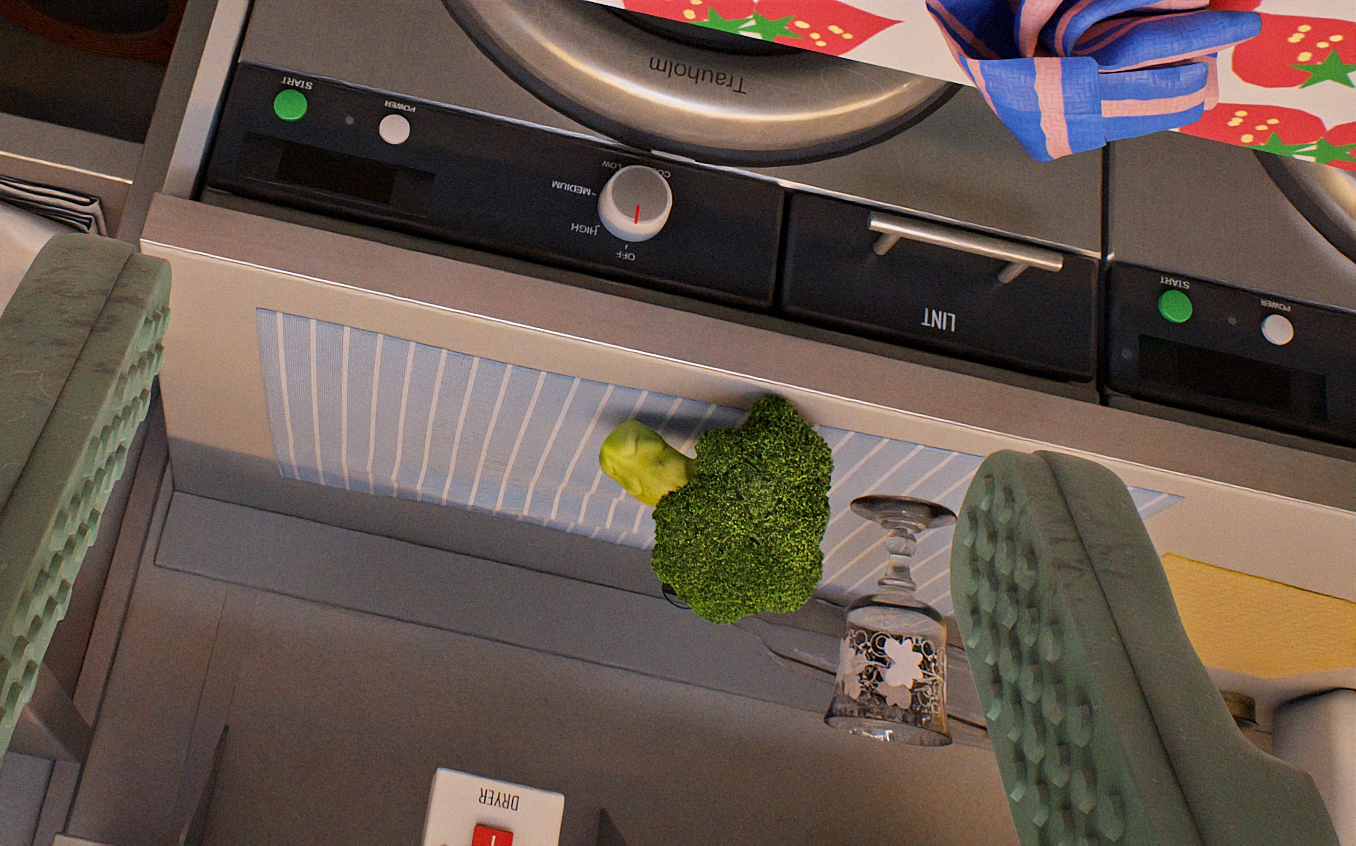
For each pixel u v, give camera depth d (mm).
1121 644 126
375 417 1219
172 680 1492
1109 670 123
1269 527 1058
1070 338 1081
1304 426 1074
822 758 1527
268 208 1058
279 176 1065
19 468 116
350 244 1012
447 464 1291
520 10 1096
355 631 1528
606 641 1535
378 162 1078
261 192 1062
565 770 1497
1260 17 690
